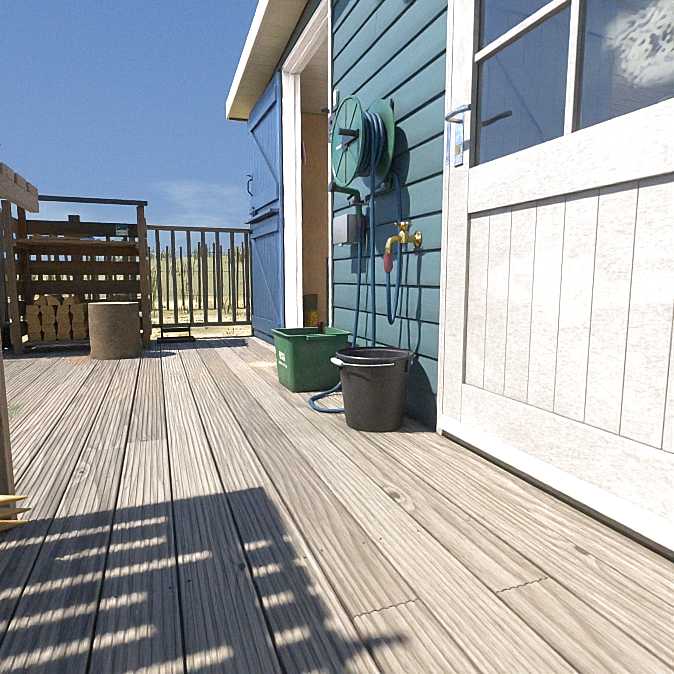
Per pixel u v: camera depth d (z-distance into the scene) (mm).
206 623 738
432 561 902
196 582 841
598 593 808
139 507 1112
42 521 1046
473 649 689
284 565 892
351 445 1526
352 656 676
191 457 1424
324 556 918
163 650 687
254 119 3848
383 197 1982
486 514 1078
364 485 1229
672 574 861
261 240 3914
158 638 709
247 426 1713
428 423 1719
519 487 1221
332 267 2558
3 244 3189
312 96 3975
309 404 2011
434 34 1578
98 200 3314
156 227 3987
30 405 1999
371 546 951
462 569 877
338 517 1068
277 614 761
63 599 793
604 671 650
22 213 3537
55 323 3475
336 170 1955
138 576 856
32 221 3590
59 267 3688
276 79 3305
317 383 2248
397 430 1676
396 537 983
